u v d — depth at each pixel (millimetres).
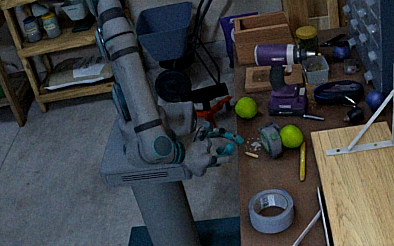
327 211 1202
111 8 1218
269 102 1581
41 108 3745
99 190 2891
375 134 1389
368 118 1486
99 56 3743
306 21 2216
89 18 3507
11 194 3017
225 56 3882
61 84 3621
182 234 1745
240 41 1847
